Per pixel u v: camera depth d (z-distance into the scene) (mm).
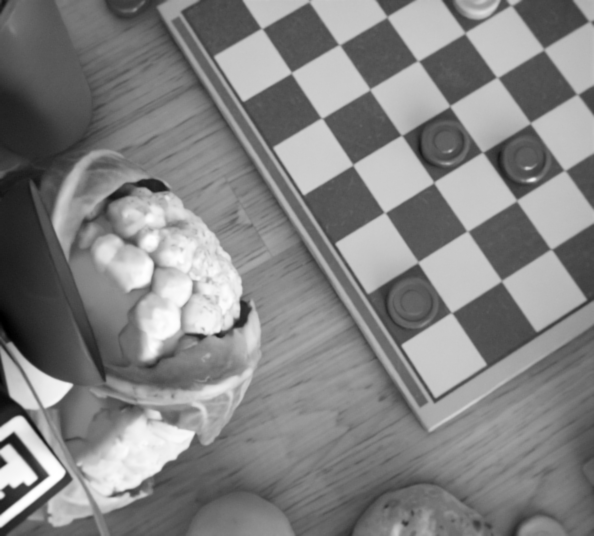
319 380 435
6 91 350
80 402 340
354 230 441
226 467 426
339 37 465
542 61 461
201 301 329
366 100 457
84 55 476
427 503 397
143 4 475
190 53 464
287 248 451
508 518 420
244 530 373
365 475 425
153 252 329
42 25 343
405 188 446
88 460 327
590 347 438
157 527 420
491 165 448
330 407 432
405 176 447
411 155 450
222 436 430
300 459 427
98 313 334
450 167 448
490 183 446
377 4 469
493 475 424
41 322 125
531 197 444
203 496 423
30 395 324
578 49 462
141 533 420
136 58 475
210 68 462
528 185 445
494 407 431
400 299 426
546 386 434
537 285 434
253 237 452
